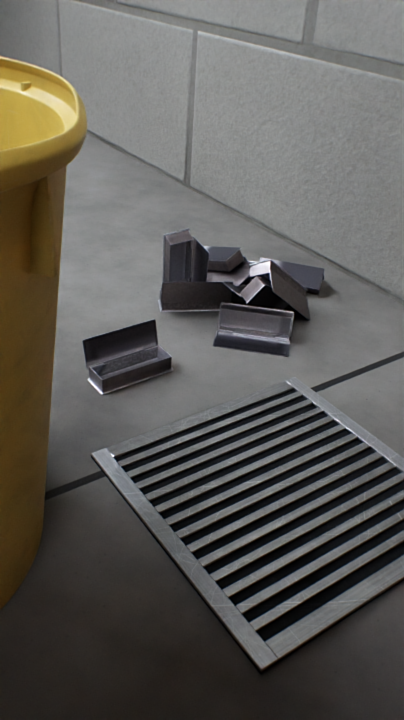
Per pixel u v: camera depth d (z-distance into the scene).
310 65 0.731
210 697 0.334
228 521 0.433
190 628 0.367
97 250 0.791
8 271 0.250
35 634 0.358
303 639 0.361
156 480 0.459
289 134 0.788
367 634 0.370
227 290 0.665
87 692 0.333
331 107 0.722
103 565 0.400
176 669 0.346
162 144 1.028
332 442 0.505
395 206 0.687
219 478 0.464
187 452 0.486
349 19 0.671
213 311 0.679
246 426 0.515
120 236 0.831
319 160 0.759
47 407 0.347
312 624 0.369
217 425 0.514
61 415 0.520
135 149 1.102
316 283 0.715
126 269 0.751
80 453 0.484
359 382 0.584
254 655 0.351
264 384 0.573
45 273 0.265
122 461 0.473
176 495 0.450
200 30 0.877
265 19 0.770
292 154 0.793
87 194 0.955
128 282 0.724
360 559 0.410
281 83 0.776
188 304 0.673
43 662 0.345
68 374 0.568
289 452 0.492
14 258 0.251
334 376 0.590
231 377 0.579
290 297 0.652
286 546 0.418
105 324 0.644
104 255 0.780
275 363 0.602
